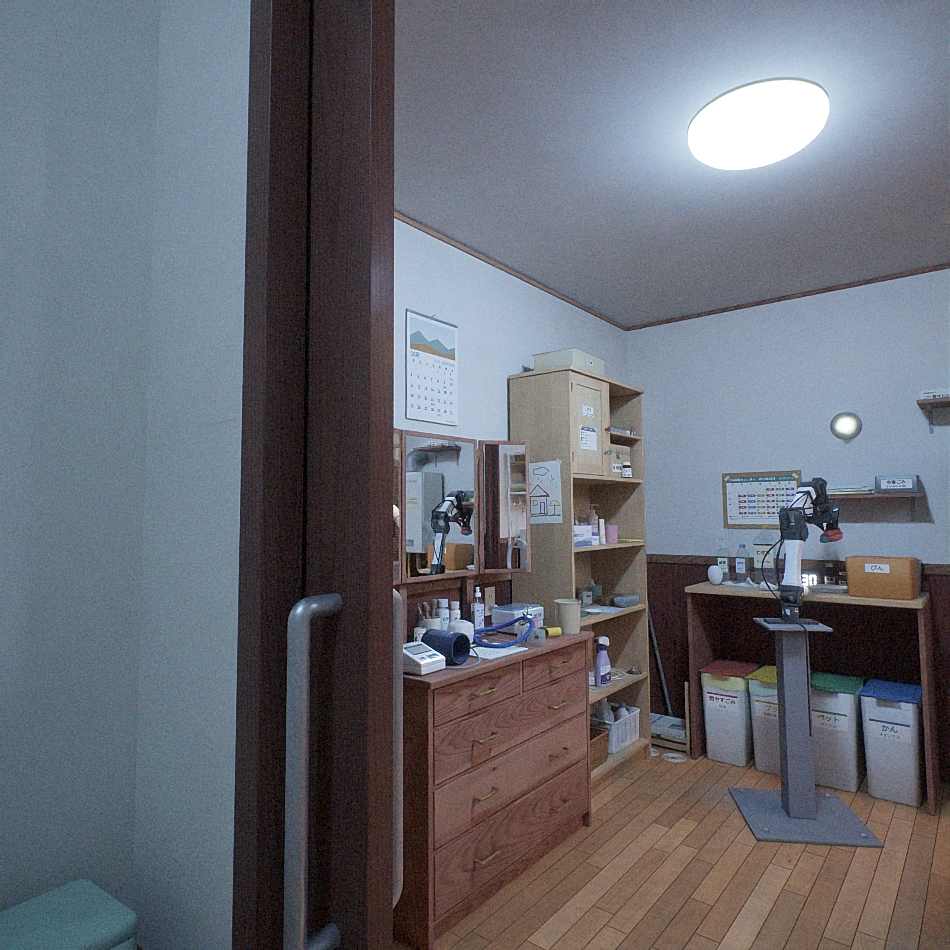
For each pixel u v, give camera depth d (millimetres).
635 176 2218
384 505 604
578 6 1469
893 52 1623
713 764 3151
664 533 3819
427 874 1823
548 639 2443
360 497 596
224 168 698
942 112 1870
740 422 3579
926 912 1977
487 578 2776
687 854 2326
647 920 1951
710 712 3211
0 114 679
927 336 3060
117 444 754
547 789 2313
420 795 1855
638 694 3272
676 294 3428
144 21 805
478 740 1992
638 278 3189
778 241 2761
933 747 2715
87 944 569
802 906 2013
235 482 651
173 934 680
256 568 602
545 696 2334
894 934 1876
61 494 706
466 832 1959
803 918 1954
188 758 679
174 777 695
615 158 2104
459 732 1955
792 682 2599
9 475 669
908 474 3078
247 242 642
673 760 3201
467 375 2769
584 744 2532
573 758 2463
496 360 2941
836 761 2862
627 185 2278
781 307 3476
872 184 2282
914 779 2681
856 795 2795
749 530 3519
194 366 716
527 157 2094
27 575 677
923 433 3049
